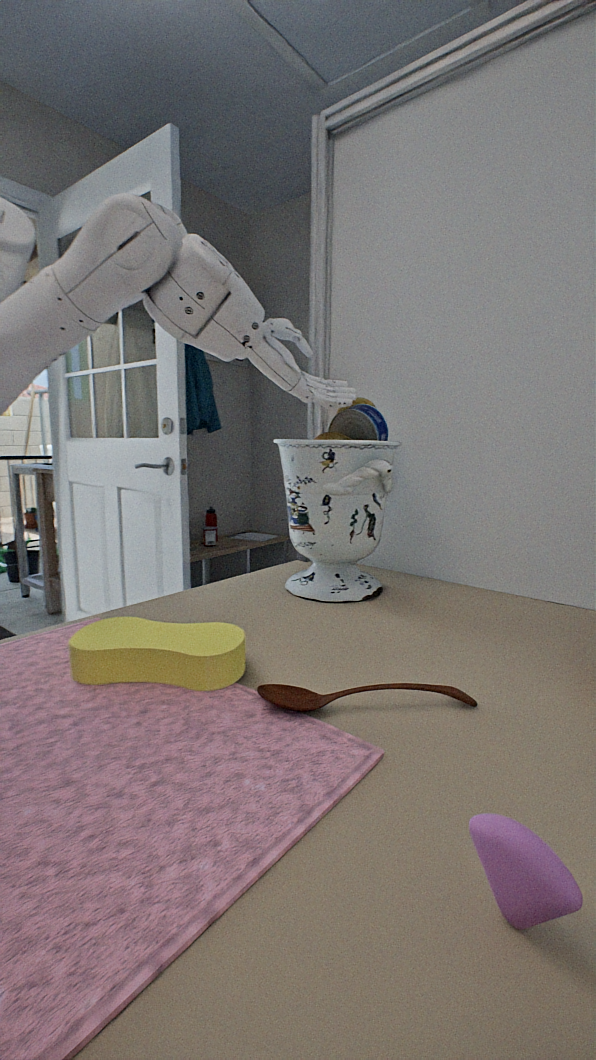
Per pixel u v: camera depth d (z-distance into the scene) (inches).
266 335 24.34
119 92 77.28
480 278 29.33
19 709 16.33
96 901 9.55
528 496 29.04
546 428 27.97
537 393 28.06
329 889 10.04
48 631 23.06
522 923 8.95
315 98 78.06
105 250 19.65
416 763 14.05
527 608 27.69
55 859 10.49
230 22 64.17
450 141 29.52
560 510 28.01
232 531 125.63
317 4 61.16
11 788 12.62
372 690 16.70
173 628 19.95
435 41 66.76
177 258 20.64
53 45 68.27
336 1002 8.01
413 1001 8.03
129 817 11.70
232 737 14.93
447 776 13.52
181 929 9.02
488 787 13.10
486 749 14.75
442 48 28.07
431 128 30.15
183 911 9.37
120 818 11.66
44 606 119.88
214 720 15.83
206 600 28.37
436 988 8.23
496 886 9.28
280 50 67.95
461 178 29.36
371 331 34.49
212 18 63.60
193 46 68.13
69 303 21.07
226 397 118.88
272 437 122.34
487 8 61.02
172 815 11.78
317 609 27.07
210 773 13.29
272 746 14.51
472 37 27.00
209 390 106.58
